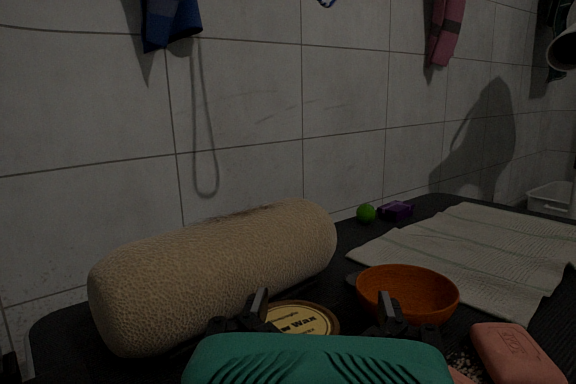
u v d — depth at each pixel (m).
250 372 0.122
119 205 0.634
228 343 0.130
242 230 0.457
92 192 0.604
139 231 0.665
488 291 0.524
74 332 0.463
